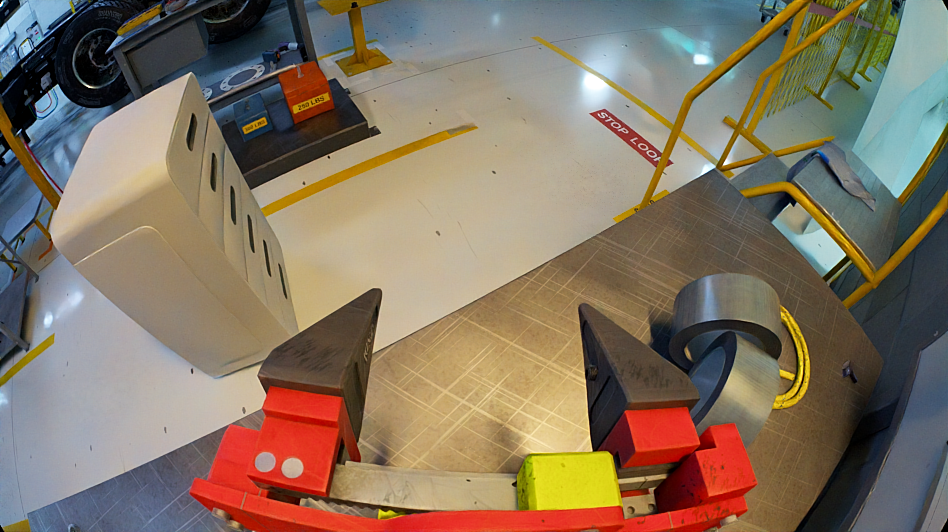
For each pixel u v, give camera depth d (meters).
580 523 0.072
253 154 1.777
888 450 0.202
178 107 0.715
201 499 0.077
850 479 0.295
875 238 0.655
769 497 0.267
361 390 0.125
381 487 0.088
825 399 0.317
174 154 0.651
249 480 0.088
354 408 0.113
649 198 1.269
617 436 0.106
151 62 1.488
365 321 0.130
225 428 0.316
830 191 0.746
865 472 0.274
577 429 0.326
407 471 0.103
